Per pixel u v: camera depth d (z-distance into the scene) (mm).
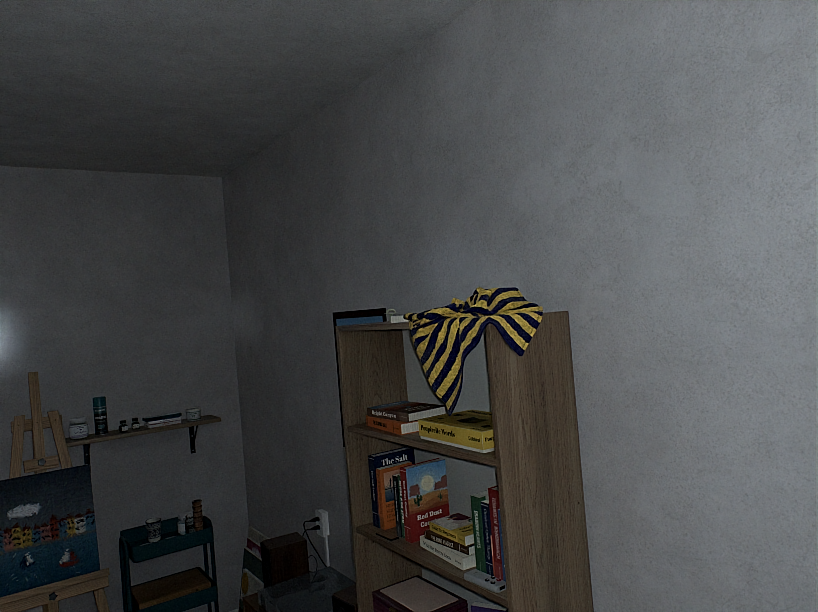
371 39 2141
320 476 3059
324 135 2813
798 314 1240
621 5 1526
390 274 2439
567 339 1689
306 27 2014
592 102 1612
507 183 1882
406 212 2324
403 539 2026
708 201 1376
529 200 1813
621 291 1574
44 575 2882
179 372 3765
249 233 3638
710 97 1359
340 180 2718
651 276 1502
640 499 1566
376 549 2223
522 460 1576
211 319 3888
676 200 1438
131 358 3622
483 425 1712
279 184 3249
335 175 2752
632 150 1524
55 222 3447
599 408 1652
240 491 3931
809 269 1219
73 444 3261
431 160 2181
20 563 2848
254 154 3492
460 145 2049
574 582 1654
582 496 1689
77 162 3370
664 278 1475
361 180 2574
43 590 2829
